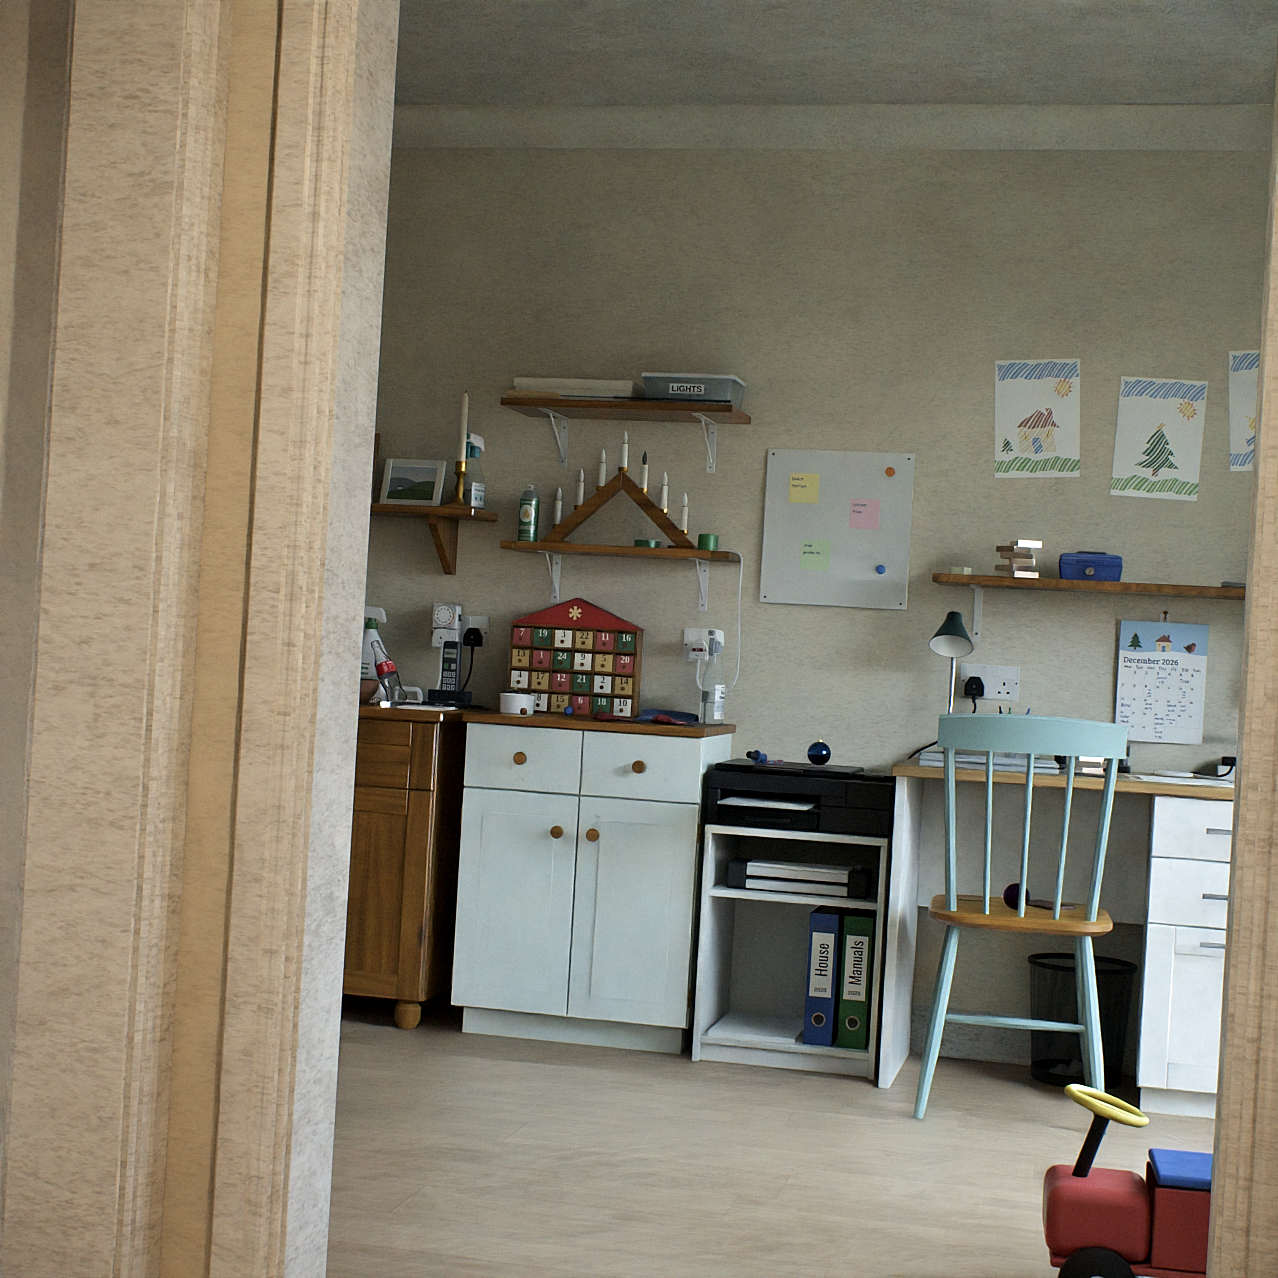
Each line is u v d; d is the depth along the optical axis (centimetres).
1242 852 193.8
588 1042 524.0
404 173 575.1
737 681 552.0
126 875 210.5
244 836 214.3
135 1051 210.8
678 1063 507.5
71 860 211.9
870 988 510.2
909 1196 394.8
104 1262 210.4
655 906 515.3
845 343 546.8
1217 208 526.0
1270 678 191.8
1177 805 477.4
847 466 545.0
